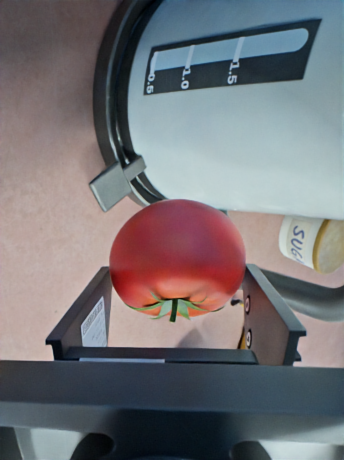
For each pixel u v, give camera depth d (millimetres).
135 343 401
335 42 128
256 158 180
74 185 272
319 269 406
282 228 421
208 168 211
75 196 277
